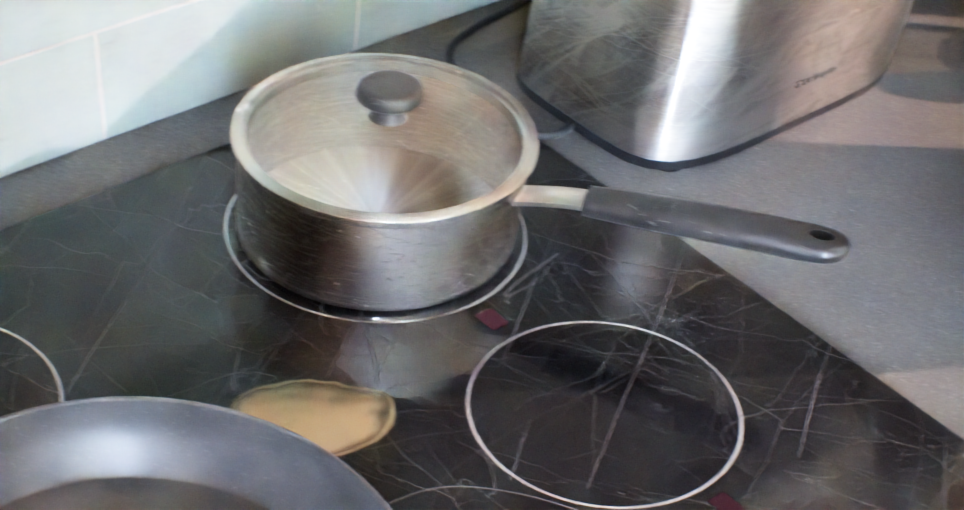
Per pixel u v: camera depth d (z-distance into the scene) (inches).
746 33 36.62
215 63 39.48
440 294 34.68
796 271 37.55
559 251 36.93
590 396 33.44
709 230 32.53
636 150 39.29
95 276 34.77
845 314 36.54
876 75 43.11
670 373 34.19
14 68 35.10
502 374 33.69
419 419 32.47
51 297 34.12
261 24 39.55
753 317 35.83
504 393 33.26
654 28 36.50
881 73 43.42
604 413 33.09
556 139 40.63
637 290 36.15
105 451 30.11
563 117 40.64
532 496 31.17
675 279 36.57
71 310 33.88
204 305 34.41
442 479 31.29
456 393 33.13
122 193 37.02
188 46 38.38
